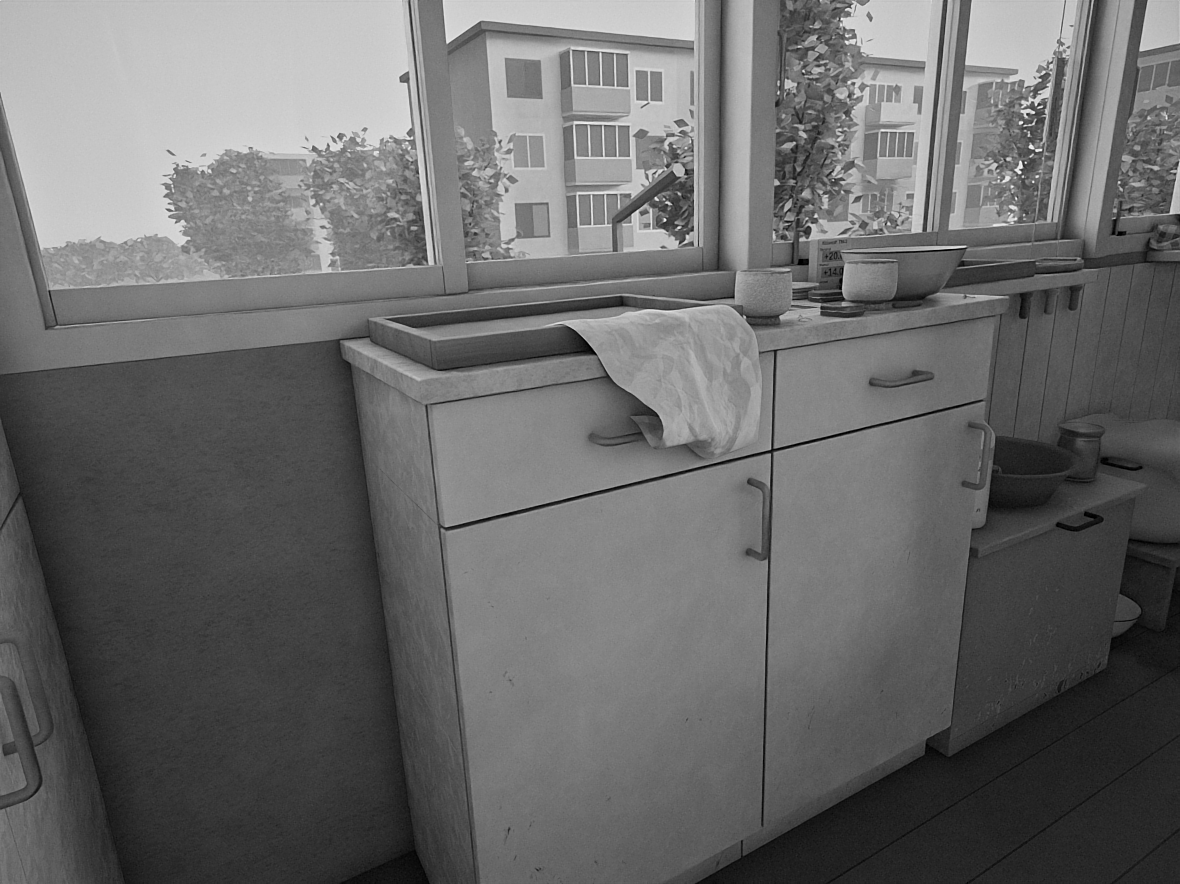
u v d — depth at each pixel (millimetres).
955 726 1527
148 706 1085
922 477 1254
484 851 967
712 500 1028
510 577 892
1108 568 1705
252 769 1184
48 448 955
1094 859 1292
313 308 1074
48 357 934
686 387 882
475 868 984
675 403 859
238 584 1109
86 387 960
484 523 859
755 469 1056
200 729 1129
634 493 957
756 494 1068
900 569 1281
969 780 1477
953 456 1284
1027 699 1654
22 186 899
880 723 1356
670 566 1017
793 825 1378
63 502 976
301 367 1084
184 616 1081
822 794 1315
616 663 1007
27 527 942
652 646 1033
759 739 1195
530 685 943
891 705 1361
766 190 1396
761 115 1352
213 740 1143
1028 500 1553
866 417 1149
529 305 1156
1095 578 1685
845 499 1168
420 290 1158
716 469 1019
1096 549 1656
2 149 878
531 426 860
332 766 1252
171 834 1144
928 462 1252
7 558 823
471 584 868
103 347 959
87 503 990
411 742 1216
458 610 867
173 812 1138
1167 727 1606
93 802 1010
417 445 866
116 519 1010
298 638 1173
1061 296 1987
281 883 1254
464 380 794
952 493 1307
